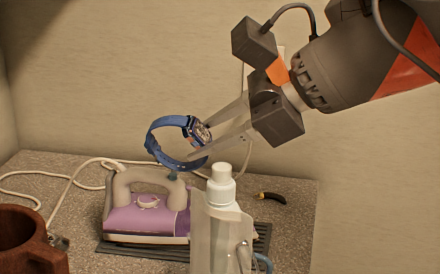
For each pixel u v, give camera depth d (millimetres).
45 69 1147
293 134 724
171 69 1096
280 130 720
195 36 1055
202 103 1117
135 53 1094
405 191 1124
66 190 948
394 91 695
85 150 1222
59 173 1135
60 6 1078
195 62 1079
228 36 1043
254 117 717
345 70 683
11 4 1095
